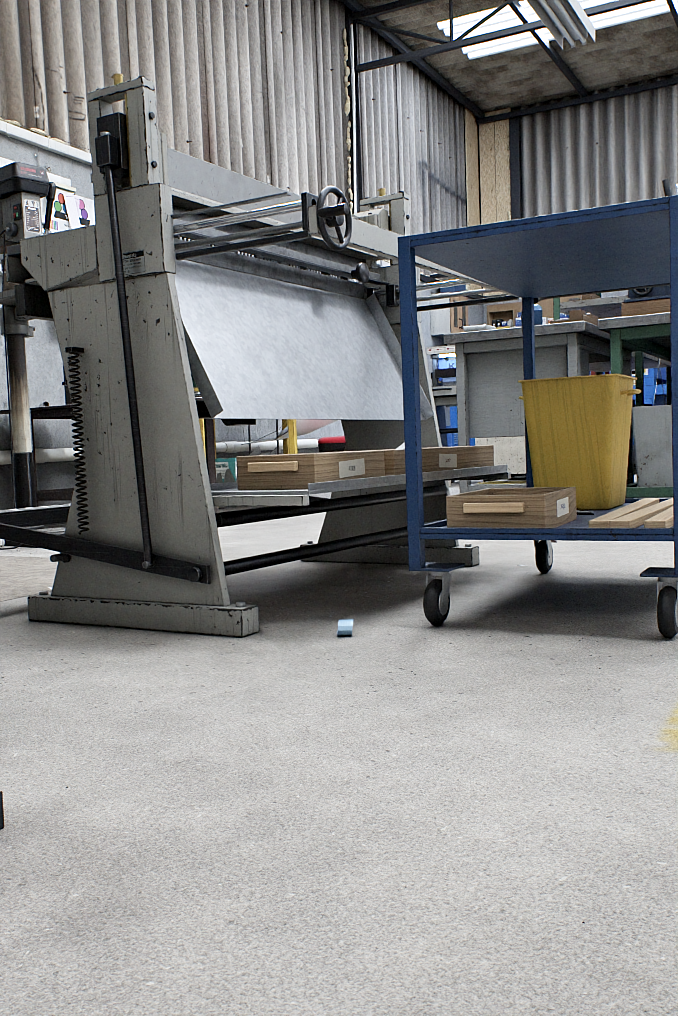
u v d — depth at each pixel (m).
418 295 3.103
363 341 2.967
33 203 4.386
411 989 0.703
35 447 5.633
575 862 0.901
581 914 0.803
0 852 0.978
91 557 2.230
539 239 1.990
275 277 2.709
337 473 2.146
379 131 9.921
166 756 1.260
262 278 2.647
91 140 2.156
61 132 5.913
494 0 9.406
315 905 0.836
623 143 11.758
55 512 2.582
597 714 1.374
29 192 4.361
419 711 1.423
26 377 4.560
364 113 9.603
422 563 2.060
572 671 1.632
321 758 1.226
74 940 0.795
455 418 10.737
